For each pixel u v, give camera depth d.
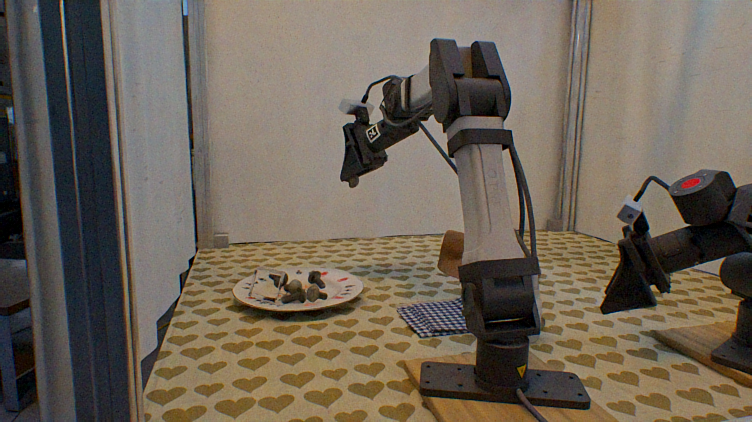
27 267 0.344
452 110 0.623
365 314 0.864
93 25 0.330
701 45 1.154
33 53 0.353
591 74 1.529
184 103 1.173
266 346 0.732
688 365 0.691
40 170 0.362
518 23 1.506
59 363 0.388
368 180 1.445
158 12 0.843
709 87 1.141
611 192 1.457
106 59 0.336
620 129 1.410
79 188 0.346
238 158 1.350
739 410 0.581
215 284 1.016
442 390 0.571
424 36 1.429
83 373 0.364
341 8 1.358
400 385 0.626
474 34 1.465
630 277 0.700
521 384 0.570
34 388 2.029
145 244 0.682
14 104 0.326
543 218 1.639
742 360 0.657
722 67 1.111
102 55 0.334
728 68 1.098
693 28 1.171
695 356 0.707
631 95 1.370
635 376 0.658
